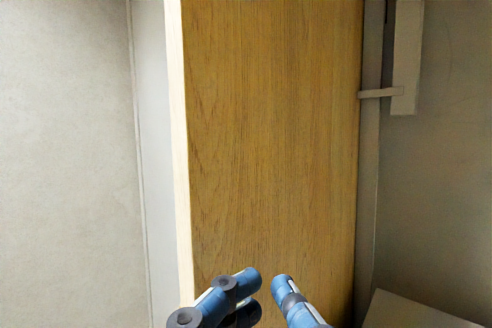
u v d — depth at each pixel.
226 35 0.233
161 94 1.482
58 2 1.343
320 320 0.126
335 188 0.527
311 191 0.422
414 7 0.530
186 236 0.218
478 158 0.583
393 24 0.668
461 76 0.588
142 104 1.653
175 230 1.535
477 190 0.590
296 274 0.393
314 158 0.424
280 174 0.332
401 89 0.558
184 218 0.217
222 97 0.233
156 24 1.440
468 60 0.577
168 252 1.623
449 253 0.638
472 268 0.610
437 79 0.618
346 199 0.602
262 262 0.308
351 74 0.572
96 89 1.518
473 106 0.579
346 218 0.613
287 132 0.340
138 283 1.819
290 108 0.343
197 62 0.207
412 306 0.590
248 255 0.283
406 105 0.557
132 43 1.635
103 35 1.531
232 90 0.244
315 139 0.422
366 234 0.677
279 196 0.333
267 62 0.291
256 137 0.282
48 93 1.332
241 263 0.273
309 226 0.424
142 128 1.687
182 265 0.227
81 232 1.499
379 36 0.608
